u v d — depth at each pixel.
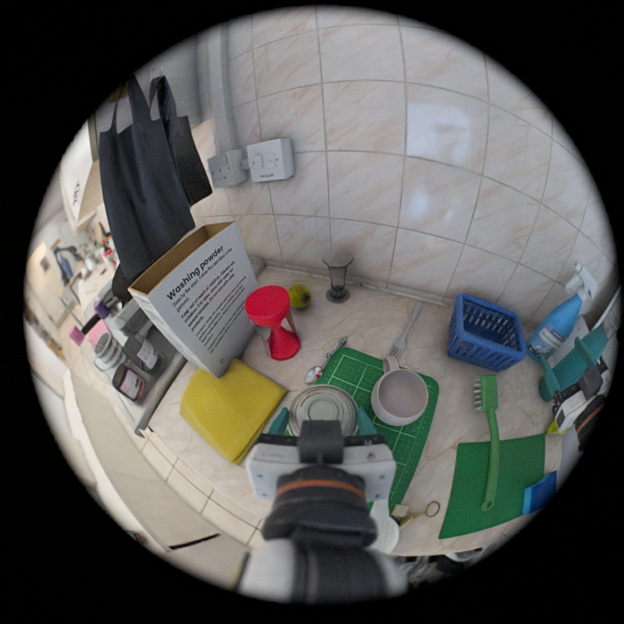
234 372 0.349
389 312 0.455
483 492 0.151
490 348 0.269
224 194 0.470
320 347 0.401
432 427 0.266
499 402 0.264
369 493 0.105
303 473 0.097
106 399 0.963
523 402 0.244
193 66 0.154
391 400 0.304
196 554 0.206
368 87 0.196
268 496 0.105
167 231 0.323
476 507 0.134
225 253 0.306
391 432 0.270
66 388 0.483
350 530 0.057
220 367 0.333
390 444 0.256
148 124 0.164
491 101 0.114
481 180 0.237
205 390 0.312
